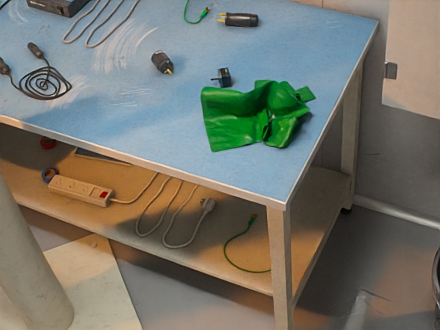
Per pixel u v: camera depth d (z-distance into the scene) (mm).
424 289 2147
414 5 1449
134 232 2136
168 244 2095
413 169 2166
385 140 2128
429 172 2142
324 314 2131
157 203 2200
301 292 2026
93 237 2395
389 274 2198
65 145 2406
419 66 1569
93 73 1751
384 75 1630
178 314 2183
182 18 1861
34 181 2312
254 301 2188
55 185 2251
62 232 2437
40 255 1927
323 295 2176
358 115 2018
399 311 2107
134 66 1751
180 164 1523
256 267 2012
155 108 1644
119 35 1842
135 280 2281
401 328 2068
